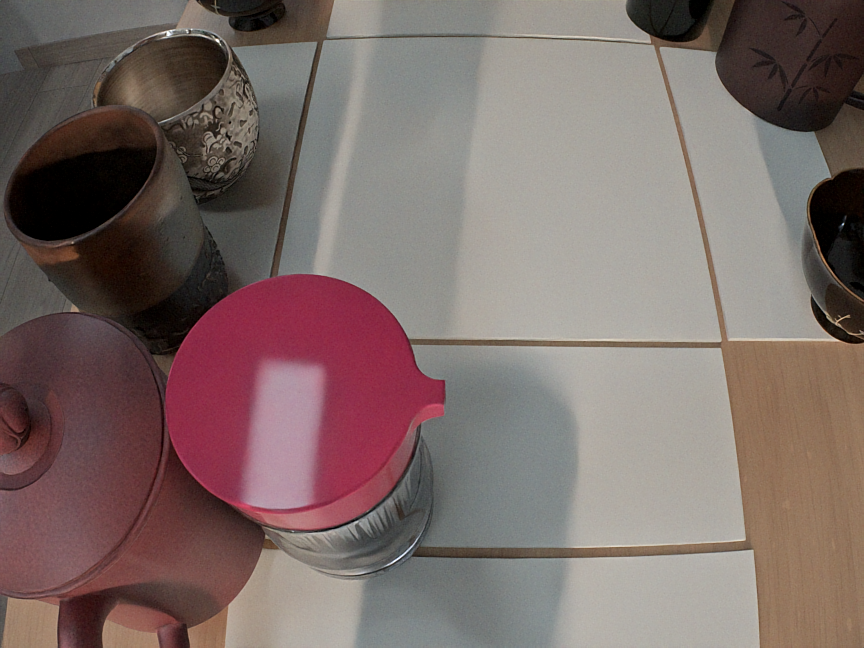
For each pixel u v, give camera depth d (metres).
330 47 0.387
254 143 0.314
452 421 0.275
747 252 0.309
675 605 0.236
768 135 0.345
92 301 0.237
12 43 1.701
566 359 0.286
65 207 0.257
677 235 0.314
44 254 0.210
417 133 0.350
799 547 0.245
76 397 0.168
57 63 1.781
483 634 0.235
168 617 0.209
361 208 0.328
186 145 0.277
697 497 0.255
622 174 0.333
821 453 0.263
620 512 0.255
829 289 0.246
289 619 0.240
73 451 0.161
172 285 0.251
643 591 0.239
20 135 1.652
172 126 0.268
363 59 0.380
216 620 0.242
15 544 0.152
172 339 0.275
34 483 0.156
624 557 0.246
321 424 0.153
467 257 0.312
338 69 0.377
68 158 0.246
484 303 0.300
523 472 0.264
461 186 0.332
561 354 0.287
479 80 0.368
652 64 0.373
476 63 0.375
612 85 0.364
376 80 0.371
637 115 0.353
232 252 0.319
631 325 0.293
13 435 0.151
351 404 0.155
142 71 0.310
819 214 0.277
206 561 0.203
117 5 1.625
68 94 1.716
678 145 0.342
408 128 0.352
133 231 0.218
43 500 0.155
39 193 0.240
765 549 0.246
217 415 0.155
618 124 0.349
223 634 0.239
